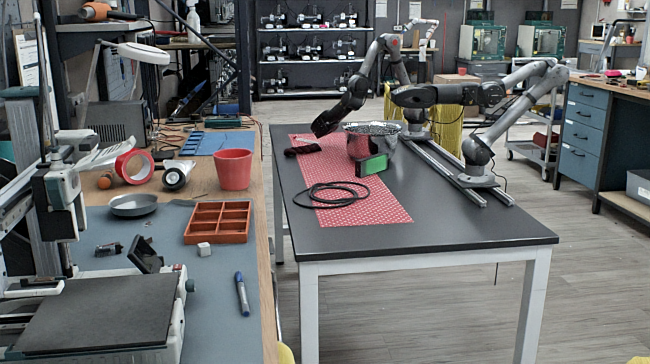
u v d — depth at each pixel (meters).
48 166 0.656
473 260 1.409
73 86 1.968
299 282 1.365
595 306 2.546
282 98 8.462
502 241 1.392
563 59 9.021
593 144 3.663
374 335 2.342
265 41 8.618
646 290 2.682
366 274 2.881
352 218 1.541
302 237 1.418
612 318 2.444
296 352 2.228
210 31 3.970
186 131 2.122
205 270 1.004
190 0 3.031
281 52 8.227
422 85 1.661
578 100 3.811
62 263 0.828
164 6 2.890
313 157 2.168
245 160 1.419
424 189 1.785
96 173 1.605
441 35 8.966
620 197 3.523
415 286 2.753
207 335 0.803
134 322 0.683
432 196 1.719
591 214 3.687
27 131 0.758
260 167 1.656
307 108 7.612
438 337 2.323
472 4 8.872
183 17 4.142
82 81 2.077
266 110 7.482
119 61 2.627
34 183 0.628
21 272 0.870
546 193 4.112
